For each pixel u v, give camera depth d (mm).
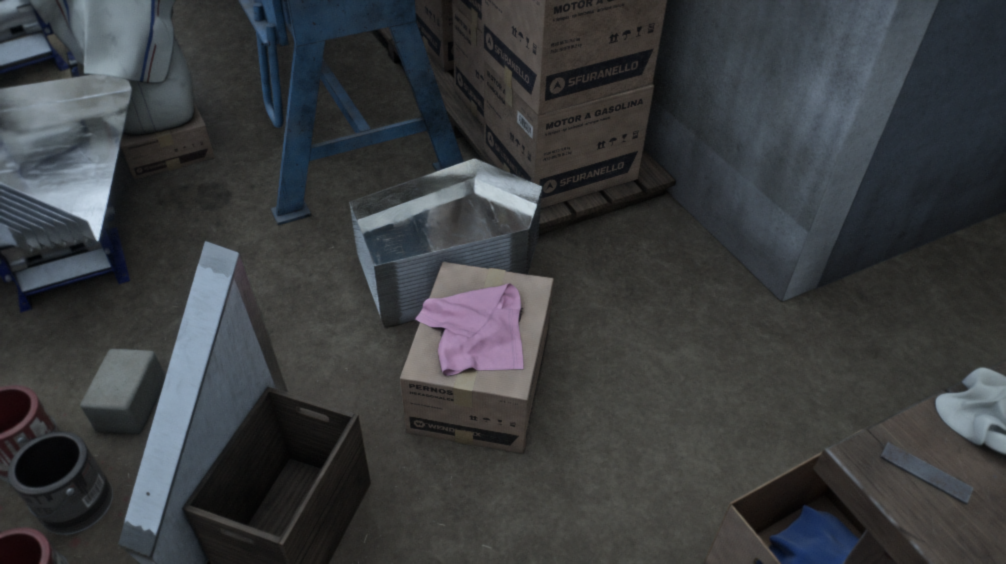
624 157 2707
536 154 2510
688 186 2784
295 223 2748
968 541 1037
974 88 2219
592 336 2407
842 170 2177
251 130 3141
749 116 2389
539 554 1906
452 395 1983
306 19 2342
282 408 1898
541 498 2013
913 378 2319
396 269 2245
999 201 2799
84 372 2266
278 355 2327
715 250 2697
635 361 2341
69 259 2420
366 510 1978
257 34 2538
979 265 2673
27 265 2363
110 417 2064
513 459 2093
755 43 2271
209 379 1578
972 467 1117
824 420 2205
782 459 2111
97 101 2578
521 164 2634
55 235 2071
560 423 2178
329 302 2484
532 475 2060
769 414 2215
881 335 2437
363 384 2258
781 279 2489
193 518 1660
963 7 1945
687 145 2715
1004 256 2708
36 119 2497
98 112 2533
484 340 2043
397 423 2166
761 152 2390
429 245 2373
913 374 2329
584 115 2494
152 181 2896
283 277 2558
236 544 1680
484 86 2723
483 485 2036
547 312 2183
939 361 2367
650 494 2028
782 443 2148
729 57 2387
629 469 2079
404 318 2407
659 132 2842
